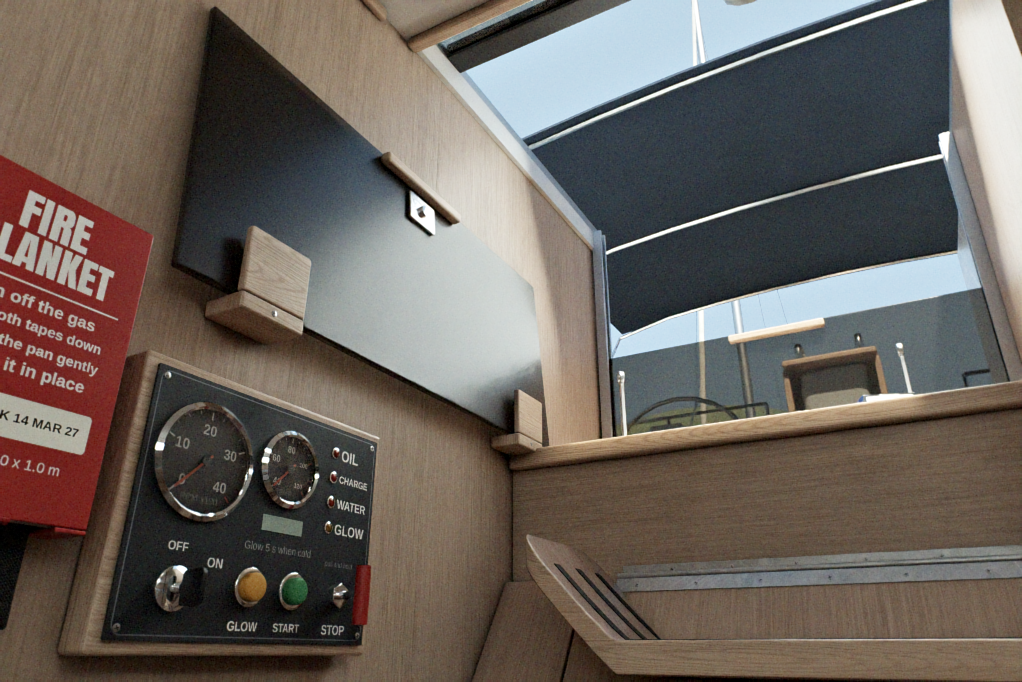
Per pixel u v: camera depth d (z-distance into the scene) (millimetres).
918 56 2892
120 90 652
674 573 951
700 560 965
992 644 598
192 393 612
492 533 1069
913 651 623
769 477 959
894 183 3683
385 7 1069
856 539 884
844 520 897
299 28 898
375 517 846
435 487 964
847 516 897
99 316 543
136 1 687
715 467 999
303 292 734
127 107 655
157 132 679
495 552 1066
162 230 663
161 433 575
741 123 3278
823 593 843
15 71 570
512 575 1096
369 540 771
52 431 496
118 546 534
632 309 4885
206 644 581
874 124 3277
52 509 487
